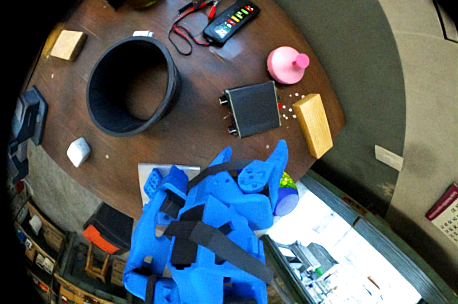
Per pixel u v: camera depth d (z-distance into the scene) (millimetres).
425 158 200
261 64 250
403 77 134
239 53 224
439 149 140
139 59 136
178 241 63
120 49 78
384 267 2647
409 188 333
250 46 222
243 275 65
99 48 86
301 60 209
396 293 1802
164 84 200
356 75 238
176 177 204
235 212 85
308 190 1984
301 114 314
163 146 252
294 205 301
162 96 209
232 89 222
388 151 334
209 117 266
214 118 271
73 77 76
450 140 97
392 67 139
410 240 510
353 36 151
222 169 108
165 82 199
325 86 332
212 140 291
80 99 113
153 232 142
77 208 720
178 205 175
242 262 64
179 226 65
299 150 398
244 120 256
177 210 174
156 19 119
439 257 219
